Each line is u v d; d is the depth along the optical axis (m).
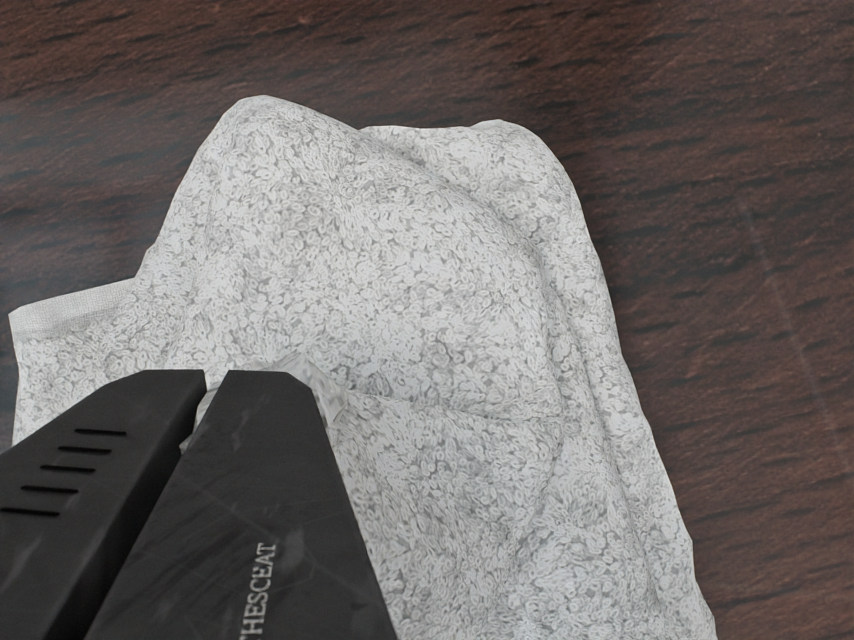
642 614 0.159
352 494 0.122
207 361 0.159
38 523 0.077
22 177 0.205
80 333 0.185
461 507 0.142
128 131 0.208
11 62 0.211
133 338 0.174
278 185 0.159
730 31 0.215
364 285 0.158
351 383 0.156
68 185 0.205
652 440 0.181
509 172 0.177
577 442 0.165
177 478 0.085
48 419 0.183
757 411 0.195
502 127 0.185
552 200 0.180
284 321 0.158
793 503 0.191
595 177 0.206
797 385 0.196
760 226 0.204
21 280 0.200
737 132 0.209
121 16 0.214
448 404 0.156
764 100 0.211
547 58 0.213
